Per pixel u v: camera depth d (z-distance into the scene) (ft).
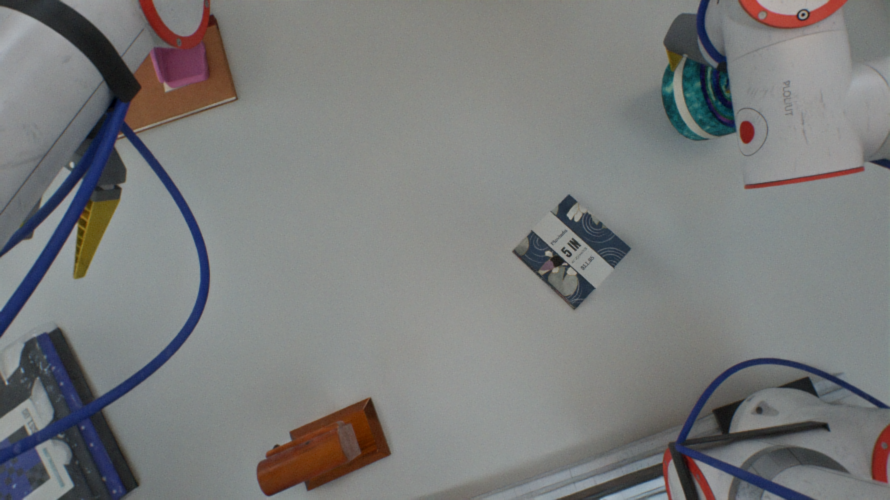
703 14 1.312
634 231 2.389
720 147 2.501
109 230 2.440
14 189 0.773
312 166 2.513
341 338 2.276
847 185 2.434
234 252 2.397
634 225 2.398
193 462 2.143
